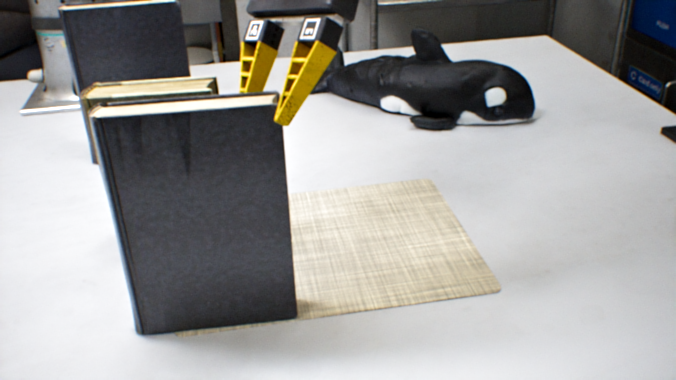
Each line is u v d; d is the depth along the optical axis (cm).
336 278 73.9
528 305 69.1
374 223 83.7
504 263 75.7
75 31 91.3
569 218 83.7
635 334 64.8
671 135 101.9
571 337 64.7
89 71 94.2
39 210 89.6
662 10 223.1
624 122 108.8
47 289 74.1
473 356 62.8
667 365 61.1
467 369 61.4
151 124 56.0
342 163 99.0
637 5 236.1
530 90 108.2
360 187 92.0
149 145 56.9
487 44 148.2
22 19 362.1
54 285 74.7
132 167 57.7
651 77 232.6
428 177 94.3
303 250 78.9
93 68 94.1
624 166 95.4
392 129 109.3
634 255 76.3
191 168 58.4
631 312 67.6
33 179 97.6
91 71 94.2
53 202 91.4
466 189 91.0
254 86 60.6
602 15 268.3
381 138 106.4
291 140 106.8
